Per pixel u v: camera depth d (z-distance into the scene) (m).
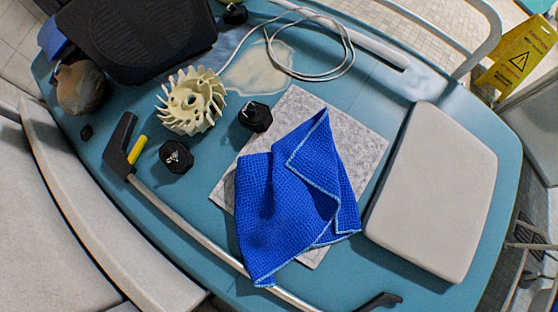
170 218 0.318
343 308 0.300
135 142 0.362
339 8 1.137
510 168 0.348
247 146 0.354
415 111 0.350
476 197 0.314
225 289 0.308
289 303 0.303
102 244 0.229
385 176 0.335
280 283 0.311
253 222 0.306
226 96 0.380
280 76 0.387
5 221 0.127
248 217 0.311
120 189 0.342
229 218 0.333
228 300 0.305
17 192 0.179
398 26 1.111
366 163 0.347
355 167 0.345
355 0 1.161
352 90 0.381
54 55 0.404
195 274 0.314
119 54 0.291
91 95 0.325
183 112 0.344
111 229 0.276
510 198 0.333
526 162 0.913
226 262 0.317
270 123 0.353
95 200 0.305
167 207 0.322
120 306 0.193
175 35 0.325
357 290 0.306
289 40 0.409
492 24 0.250
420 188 0.318
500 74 0.861
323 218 0.318
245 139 0.361
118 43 0.271
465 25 1.159
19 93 0.526
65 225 0.239
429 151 0.333
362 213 0.333
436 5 1.195
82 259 0.218
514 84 0.843
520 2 1.318
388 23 1.114
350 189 0.326
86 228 0.230
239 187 0.313
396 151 0.343
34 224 0.178
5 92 0.404
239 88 0.383
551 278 0.532
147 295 0.215
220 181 0.341
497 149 0.357
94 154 0.358
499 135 0.365
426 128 0.342
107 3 0.196
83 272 0.201
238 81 0.386
